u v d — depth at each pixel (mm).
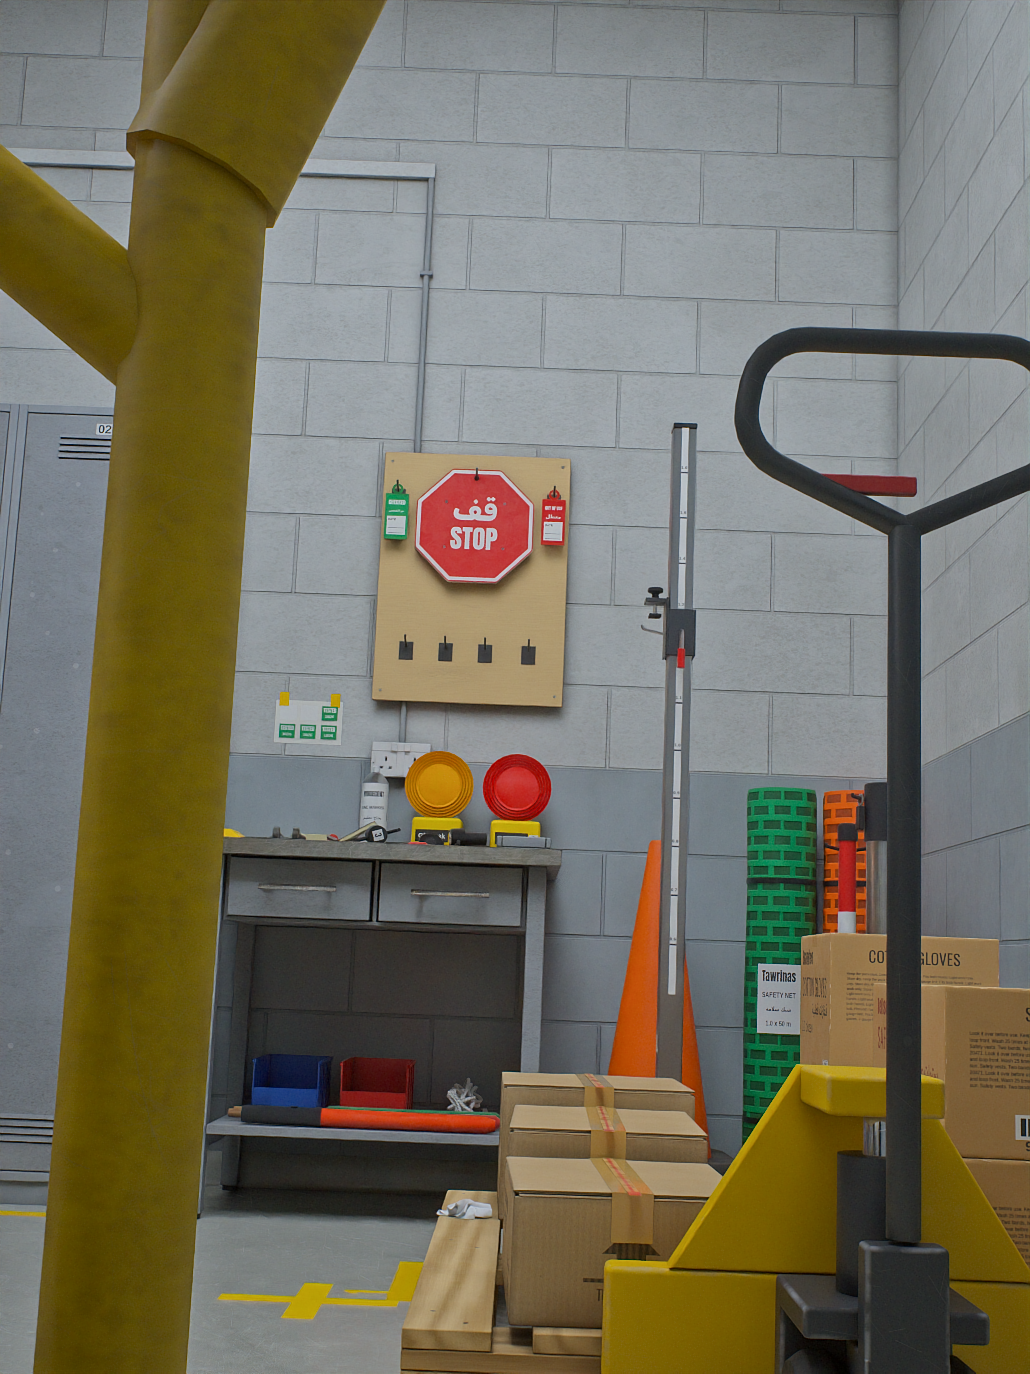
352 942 4111
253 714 4206
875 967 2741
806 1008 2961
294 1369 2232
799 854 3959
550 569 4235
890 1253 1553
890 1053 1595
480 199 4438
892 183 4447
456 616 4215
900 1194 1566
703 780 4179
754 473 4312
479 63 4504
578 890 4133
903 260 4335
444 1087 4053
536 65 4503
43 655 3774
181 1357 365
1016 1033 1980
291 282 4399
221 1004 4085
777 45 4513
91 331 397
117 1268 356
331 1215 3607
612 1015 4082
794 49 4512
